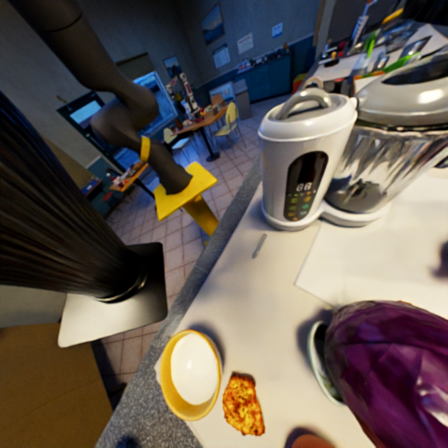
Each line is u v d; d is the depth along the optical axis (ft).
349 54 3.207
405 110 0.324
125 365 3.427
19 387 1.967
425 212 0.706
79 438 1.831
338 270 0.746
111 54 7.177
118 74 0.877
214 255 1.156
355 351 0.338
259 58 10.438
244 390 0.565
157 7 8.191
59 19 0.563
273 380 0.592
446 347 0.245
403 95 0.322
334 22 5.299
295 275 0.822
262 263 0.943
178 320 0.955
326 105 0.437
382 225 0.773
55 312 5.092
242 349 0.710
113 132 1.150
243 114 10.538
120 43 7.320
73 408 2.066
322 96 0.417
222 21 9.131
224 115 14.220
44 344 2.698
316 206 0.755
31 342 2.574
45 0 0.528
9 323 3.942
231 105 5.626
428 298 0.527
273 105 10.611
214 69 12.582
